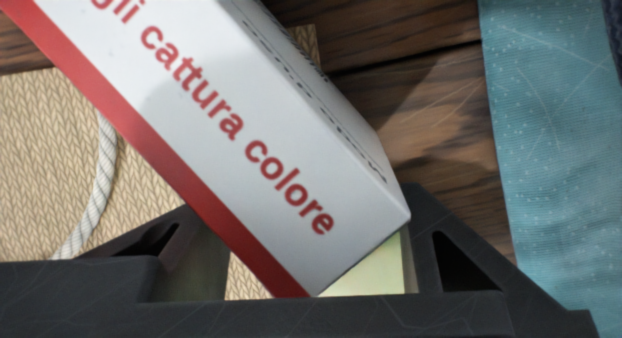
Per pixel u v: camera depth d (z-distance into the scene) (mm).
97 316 79
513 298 101
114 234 253
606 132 217
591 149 218
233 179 107
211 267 118
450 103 231
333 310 76
